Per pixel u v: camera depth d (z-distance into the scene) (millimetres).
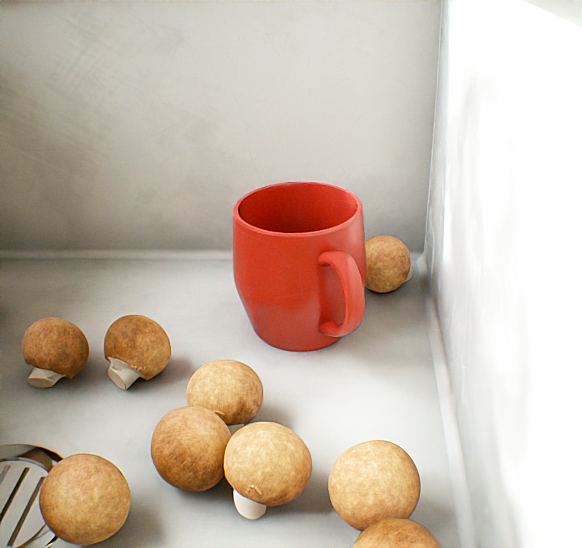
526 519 191
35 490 299
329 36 410
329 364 381
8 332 423
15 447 324
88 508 252
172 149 463
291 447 272
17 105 454
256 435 273
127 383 359
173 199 485
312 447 322
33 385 365
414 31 402
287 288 356
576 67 156
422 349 390
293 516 284
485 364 264
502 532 219
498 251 246
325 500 292
